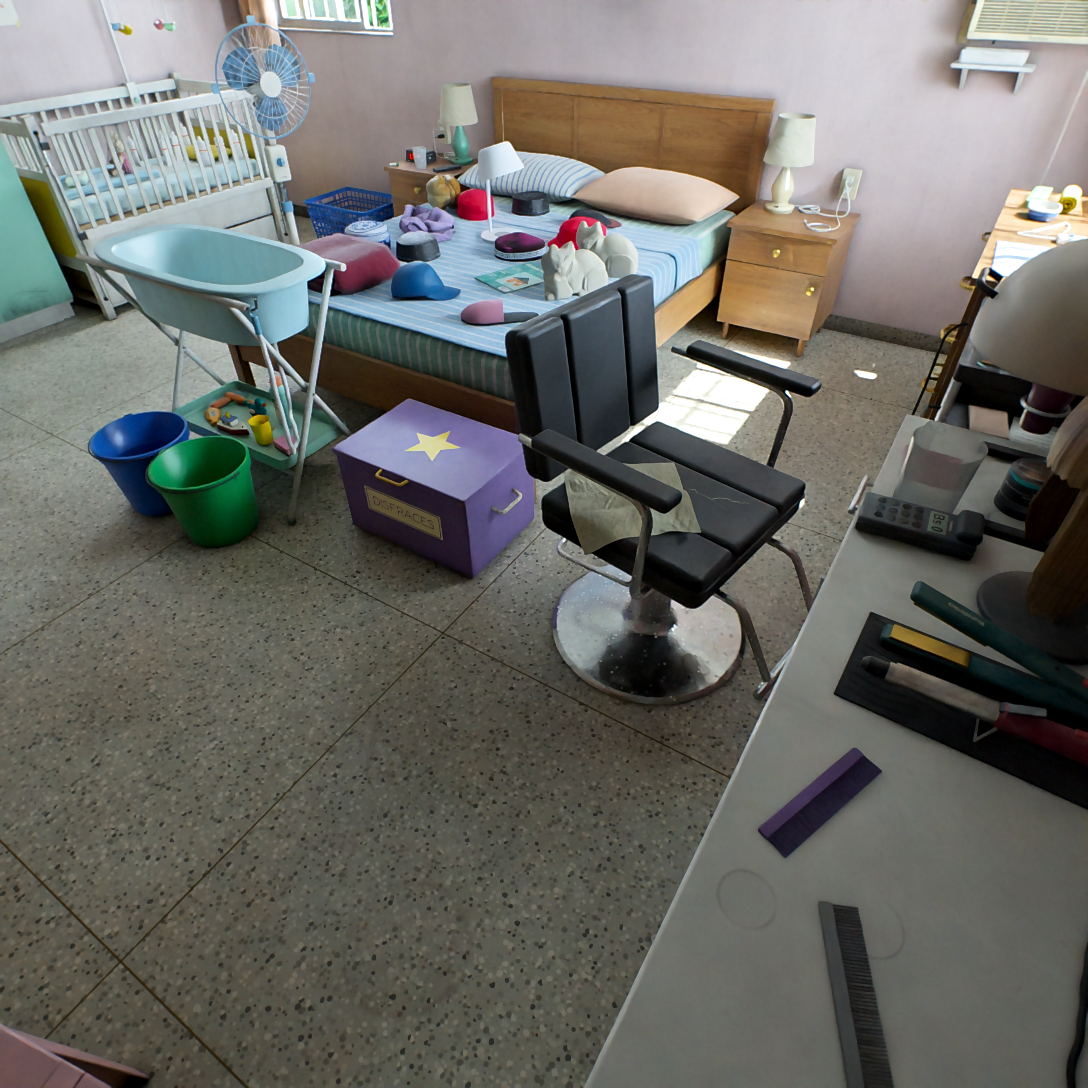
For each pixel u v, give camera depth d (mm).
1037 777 778
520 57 3537
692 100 3181
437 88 3881
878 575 1032
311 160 4672
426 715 1759
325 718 1756
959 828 738
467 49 3663
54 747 1699
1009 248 1956
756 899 686
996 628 846
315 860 1483
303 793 1601
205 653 1921
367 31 3970
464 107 3635
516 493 2119
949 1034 599
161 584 2131
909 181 2948
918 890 690
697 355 1718
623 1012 615
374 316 2409
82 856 1494
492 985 1301
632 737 1704
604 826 1534
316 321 2539
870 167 2995
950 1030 601
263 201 4203
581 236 2603
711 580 1434
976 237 2931
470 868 1467
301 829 1536
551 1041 1234
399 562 2195
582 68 3405
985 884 694
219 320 2022
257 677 1856
